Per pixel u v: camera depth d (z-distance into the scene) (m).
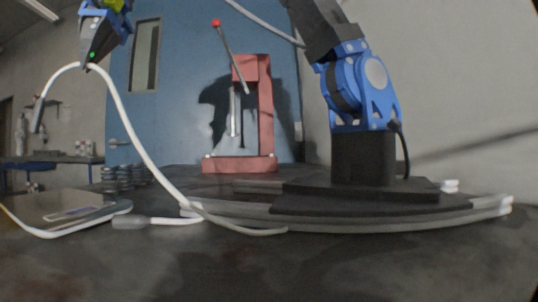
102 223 0.194
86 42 0.176
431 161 0.282
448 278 0.055
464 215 0.103
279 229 0.176
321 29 0.201
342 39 0.179
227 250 0.151
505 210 0.063
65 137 2.729
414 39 0.283
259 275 0.114
